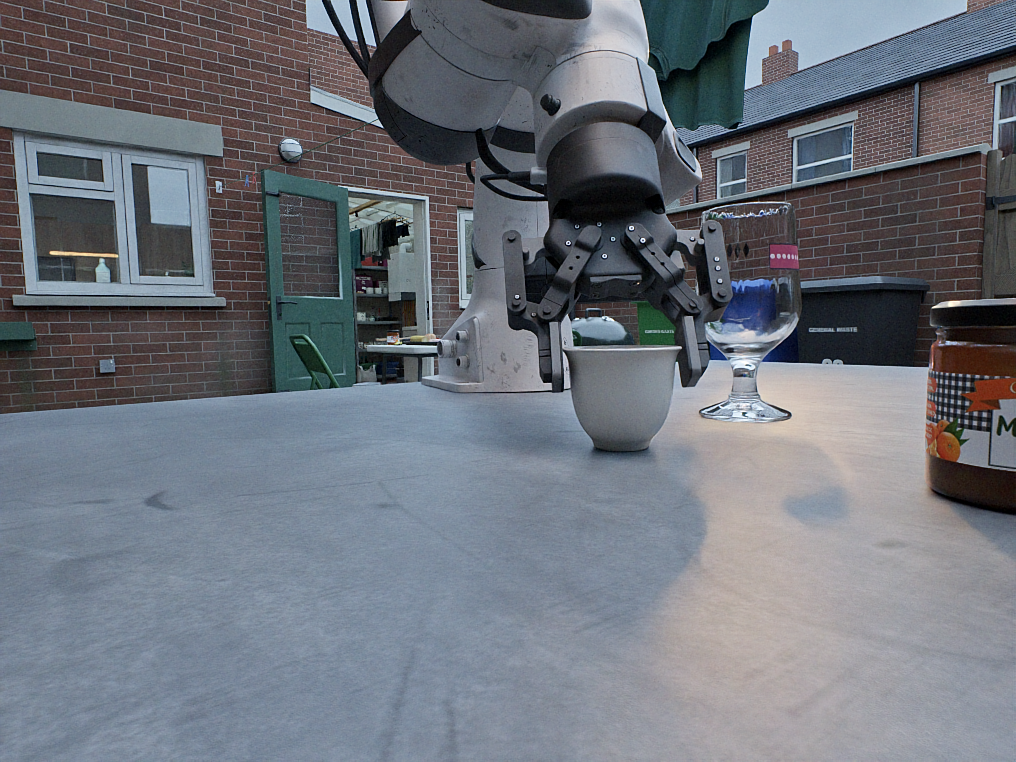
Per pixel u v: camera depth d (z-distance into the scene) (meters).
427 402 0.616
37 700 0.123
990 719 0.112
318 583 0.178
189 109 4.390
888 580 0.172
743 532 0.214
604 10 0.421
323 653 0.139
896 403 0.537
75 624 0.156
